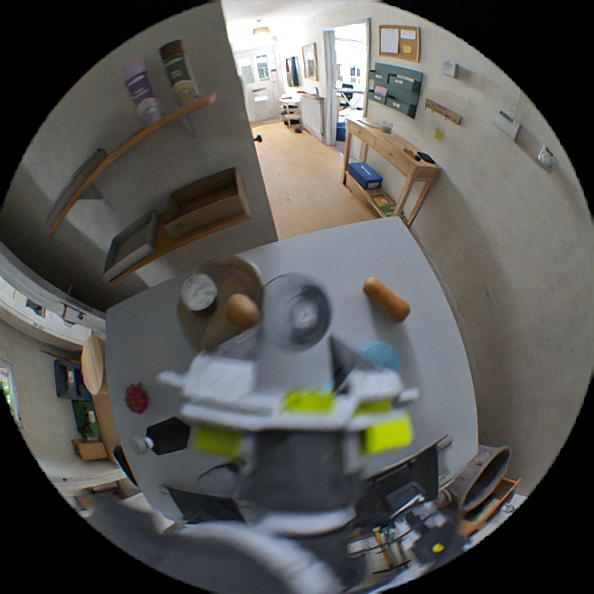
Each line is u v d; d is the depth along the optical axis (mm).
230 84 240
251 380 109
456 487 334
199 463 318
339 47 1325
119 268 451
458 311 1075
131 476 551
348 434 105
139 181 394
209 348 386
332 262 495
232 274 474
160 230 512
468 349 985
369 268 481
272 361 416
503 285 612
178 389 107
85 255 475
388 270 475
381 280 466
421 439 303
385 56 364
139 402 319
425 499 128
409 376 372
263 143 2397
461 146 520
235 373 111
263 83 2128
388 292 402
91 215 362
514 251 475
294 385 393
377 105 917
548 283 257
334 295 461
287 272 494
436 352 382
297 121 2568
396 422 91
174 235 466
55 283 422
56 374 708
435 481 206
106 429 959
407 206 1326
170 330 461
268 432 85
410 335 407
